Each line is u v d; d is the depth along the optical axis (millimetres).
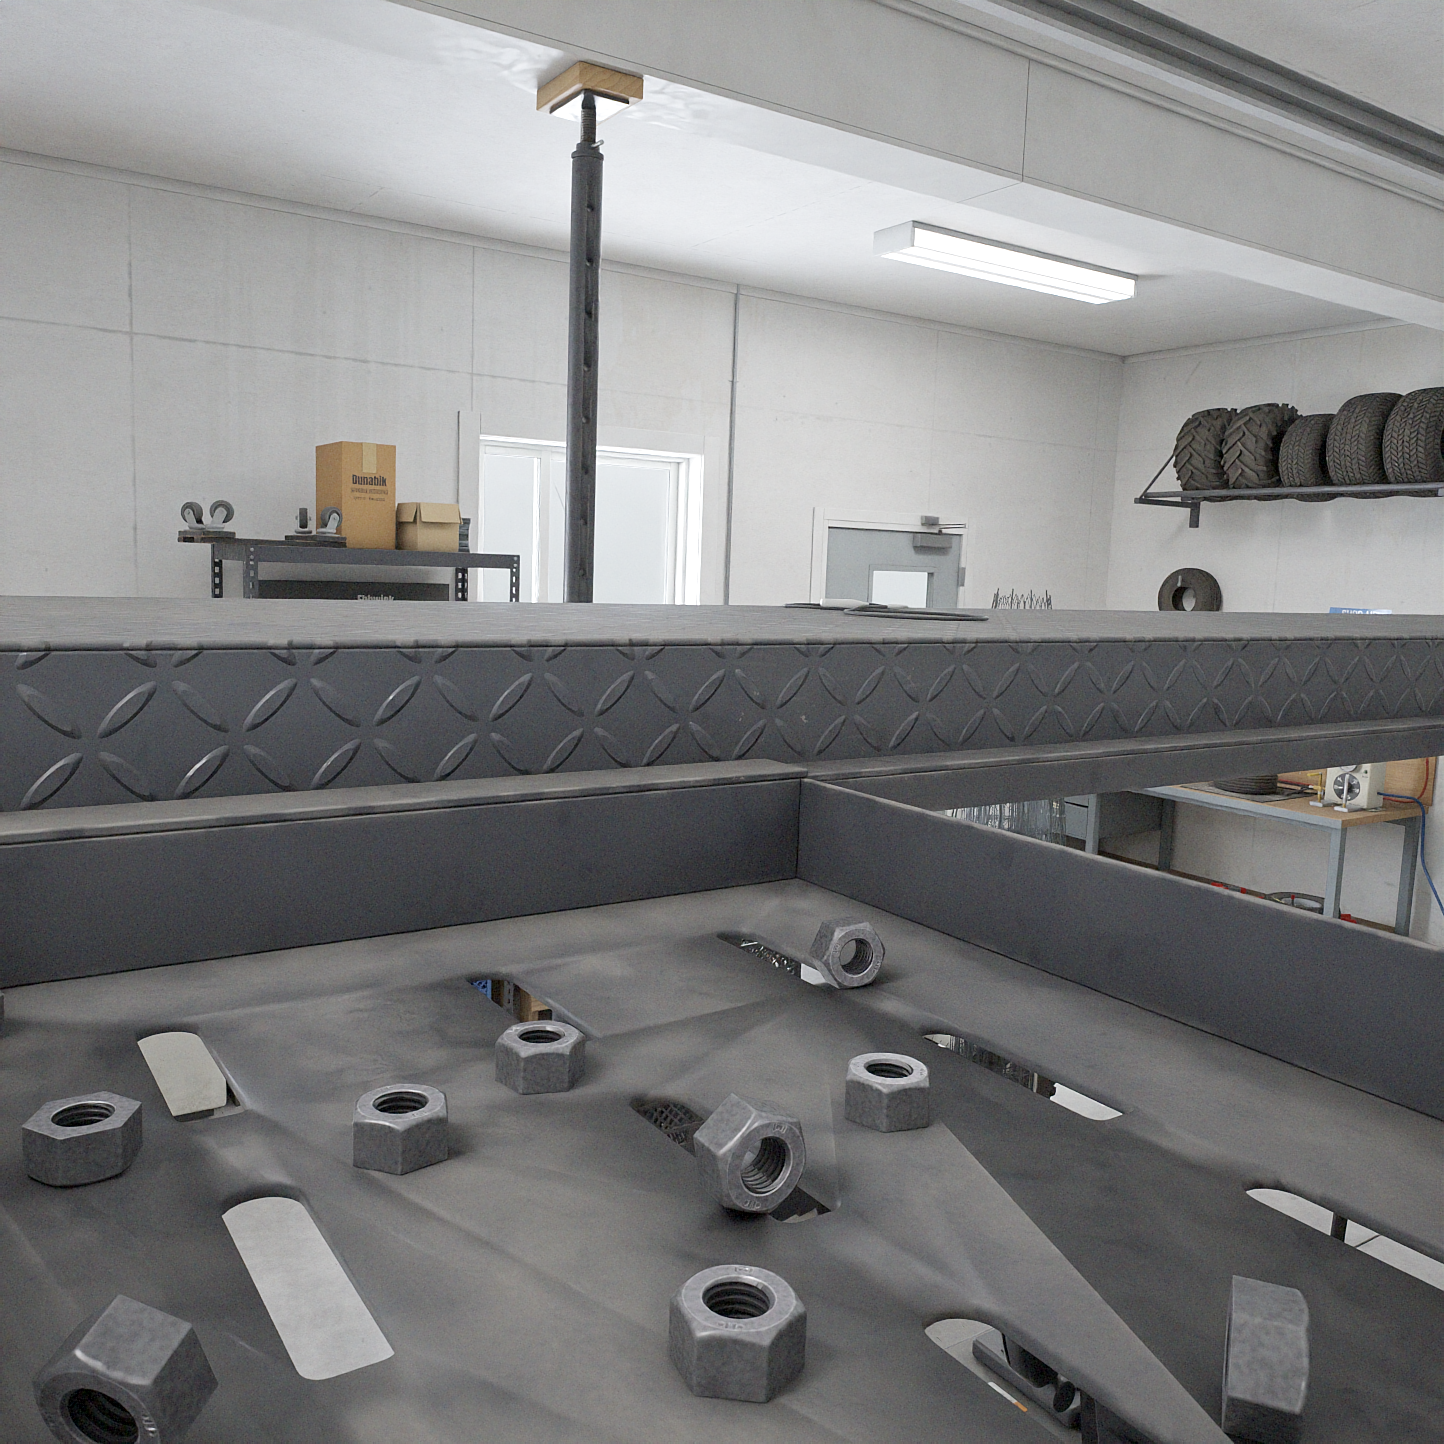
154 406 4232
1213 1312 295
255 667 563
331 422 4564
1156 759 874
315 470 4552
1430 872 5600
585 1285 297
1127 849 6991
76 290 4062
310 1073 412
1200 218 3316
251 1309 283
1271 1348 246
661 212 4375
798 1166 334
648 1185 346
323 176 4089
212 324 4302
